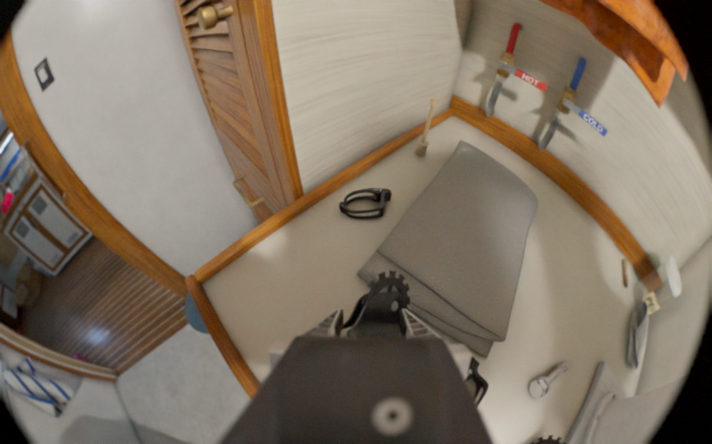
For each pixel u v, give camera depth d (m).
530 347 0.188
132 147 0.420
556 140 0.311
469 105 0.428
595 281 0.218
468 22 0.303
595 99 0.194
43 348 0.292
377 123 0.335
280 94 0.197
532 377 0.165
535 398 0.148
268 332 0.220
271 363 0.104
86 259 1.201
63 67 0.152
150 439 0.557
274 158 0.284
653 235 0.151
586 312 0.194
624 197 0.211
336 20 0.174
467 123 0.461
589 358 0.152
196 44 0.296
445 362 0.067
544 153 0.341
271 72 0.175
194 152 0.576
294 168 0.277
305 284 0.253
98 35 0.182
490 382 0.174
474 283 0.222
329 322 0.162
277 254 0.276
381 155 0.366
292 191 0.303
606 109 0.182
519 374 0.171
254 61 0.174
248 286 0.251
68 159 0.278
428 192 0.300
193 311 0.744
